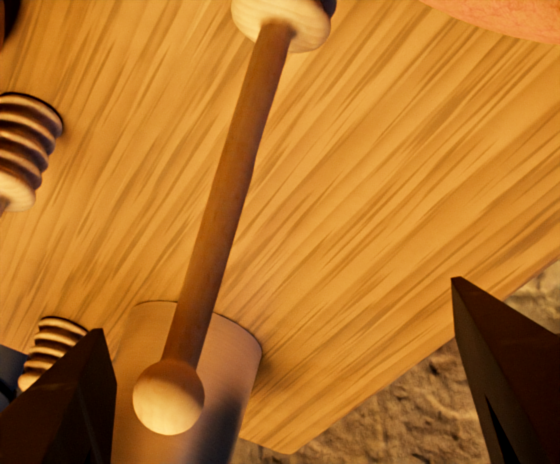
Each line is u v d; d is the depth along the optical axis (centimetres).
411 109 33.7
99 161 40.0
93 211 42.8
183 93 35.8
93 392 19.1
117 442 44.8
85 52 35.3
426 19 30.6
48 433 17.2
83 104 37.5
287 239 41.1
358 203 38.2
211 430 45.5
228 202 25.6
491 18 23.5
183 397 23.6
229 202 25.6
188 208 41.0
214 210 25.5
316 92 34.2
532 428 15.6
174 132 37.5
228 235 25.4
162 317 46.7
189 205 40.8
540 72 31.1
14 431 17.4
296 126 35.7
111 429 19.8
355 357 47.0
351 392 49.7
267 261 42.6
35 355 50.5
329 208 38.9
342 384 49.3
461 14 23.7
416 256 39.9
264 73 26.8
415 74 32.5
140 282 46.3
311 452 88.1
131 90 36.3
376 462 89.1
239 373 46.8
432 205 37.3
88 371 18.9
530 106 32.3
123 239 43.9
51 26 34.7
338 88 33.8
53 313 50.6
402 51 31.8
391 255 40.3
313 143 36.2
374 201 37.9
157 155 38.8
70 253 45.8
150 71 35.3
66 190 42.1
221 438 45.8
